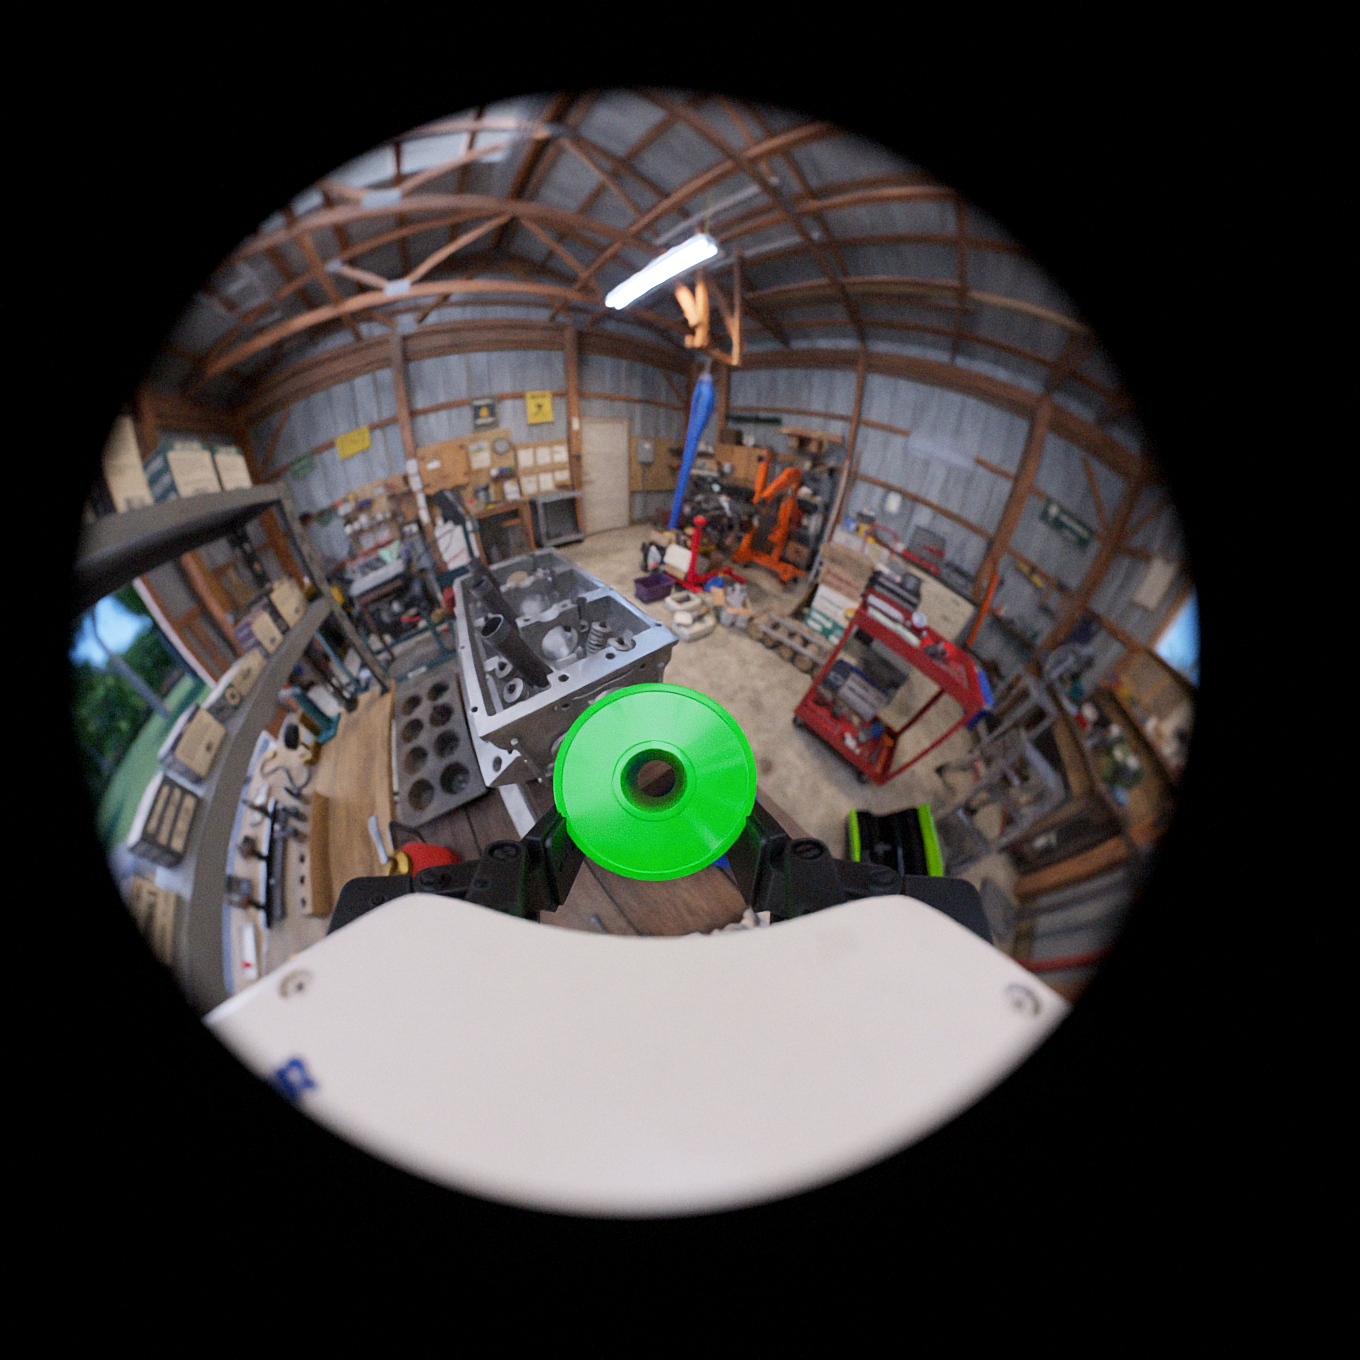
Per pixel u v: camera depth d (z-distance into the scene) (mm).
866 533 2100
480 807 334
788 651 1772
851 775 1069
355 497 1646
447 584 1573
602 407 2908
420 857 192
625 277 1090
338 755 320
